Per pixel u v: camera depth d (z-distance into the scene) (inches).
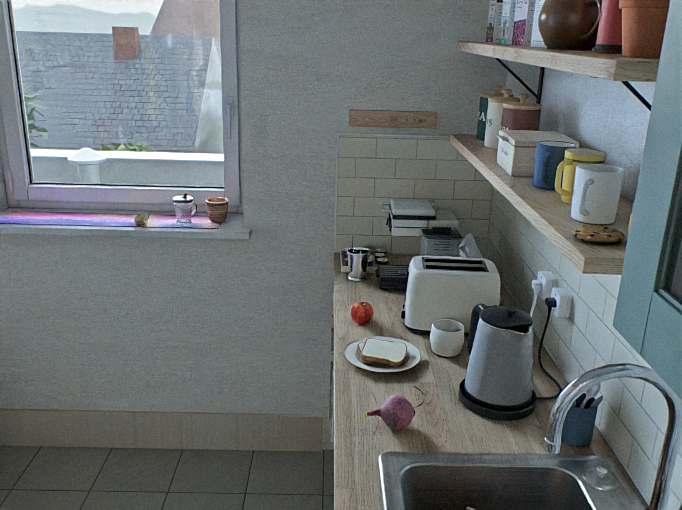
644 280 25.57
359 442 54.89
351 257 88.60
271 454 110.93
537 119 68.65
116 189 104.88
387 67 92.13
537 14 61.00
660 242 24.41
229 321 104.63
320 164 96.53
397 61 91.88
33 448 110.73
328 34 90.64
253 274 102.06
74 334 105.17
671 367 23.44
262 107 93.79
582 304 62.33
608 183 45.14
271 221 99.30
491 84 92.99
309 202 98.38
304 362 107.11
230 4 96.03
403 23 90.25
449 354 69.33
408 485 52.35
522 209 52.57
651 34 38.82
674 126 23.60
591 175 45.34
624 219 47.90
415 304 73.60
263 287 102.78
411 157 95.93
